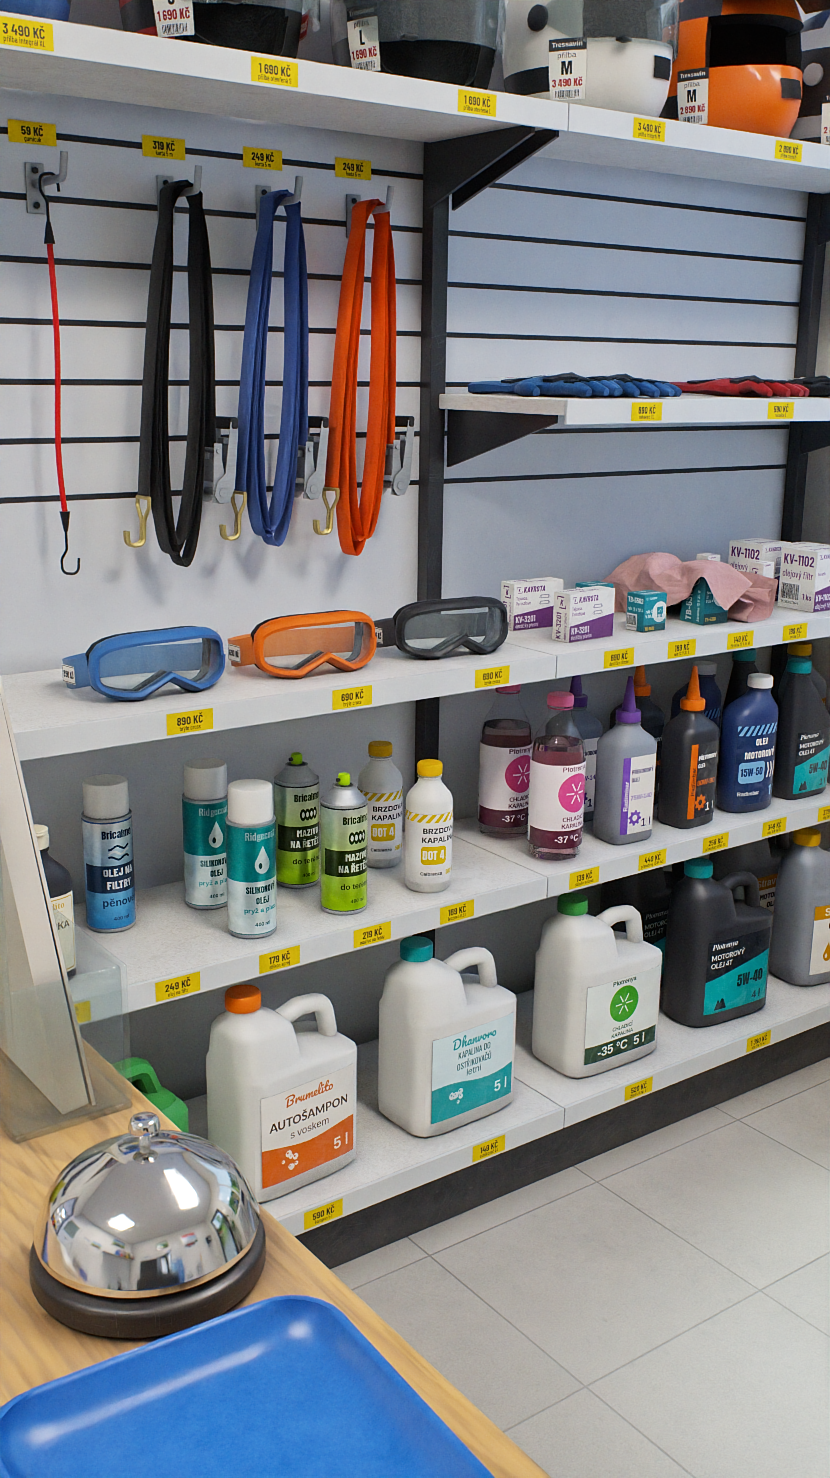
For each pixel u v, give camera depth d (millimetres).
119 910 1880
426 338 2148
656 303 2434
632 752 2225
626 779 2231
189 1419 438
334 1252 1992
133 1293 473
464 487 2273
